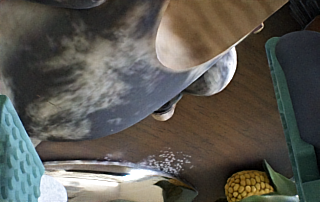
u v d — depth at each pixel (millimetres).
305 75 159
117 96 225
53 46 211
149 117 573
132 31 210
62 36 210
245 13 237
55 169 577
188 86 251
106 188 598
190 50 233
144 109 236
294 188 694
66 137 236
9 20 217
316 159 149
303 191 140
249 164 687
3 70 219
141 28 210
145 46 214
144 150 611
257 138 651
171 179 649
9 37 216
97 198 596
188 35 235
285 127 156
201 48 234
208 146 637
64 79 214
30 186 184
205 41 235
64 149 575
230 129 625
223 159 664
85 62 212
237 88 577
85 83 216
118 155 606
